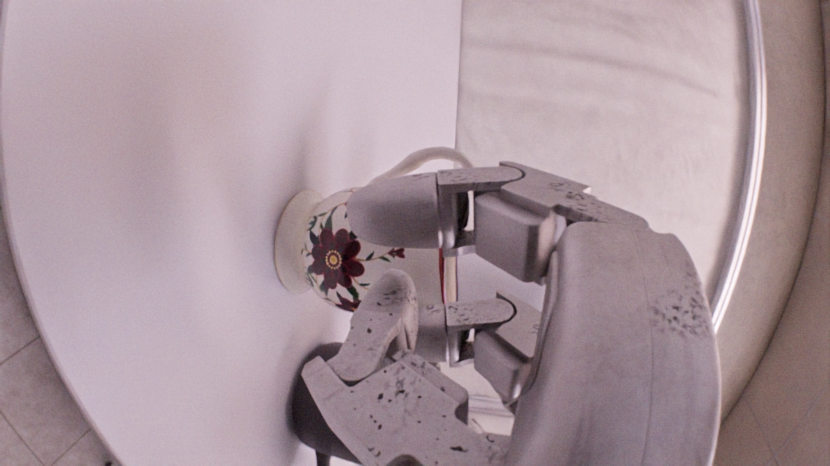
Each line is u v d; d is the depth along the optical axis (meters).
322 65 0.202
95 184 0.072
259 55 0.142
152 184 0.098
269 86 0.157
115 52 0.066
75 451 0.395
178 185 0.112
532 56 0.704
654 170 0.715
